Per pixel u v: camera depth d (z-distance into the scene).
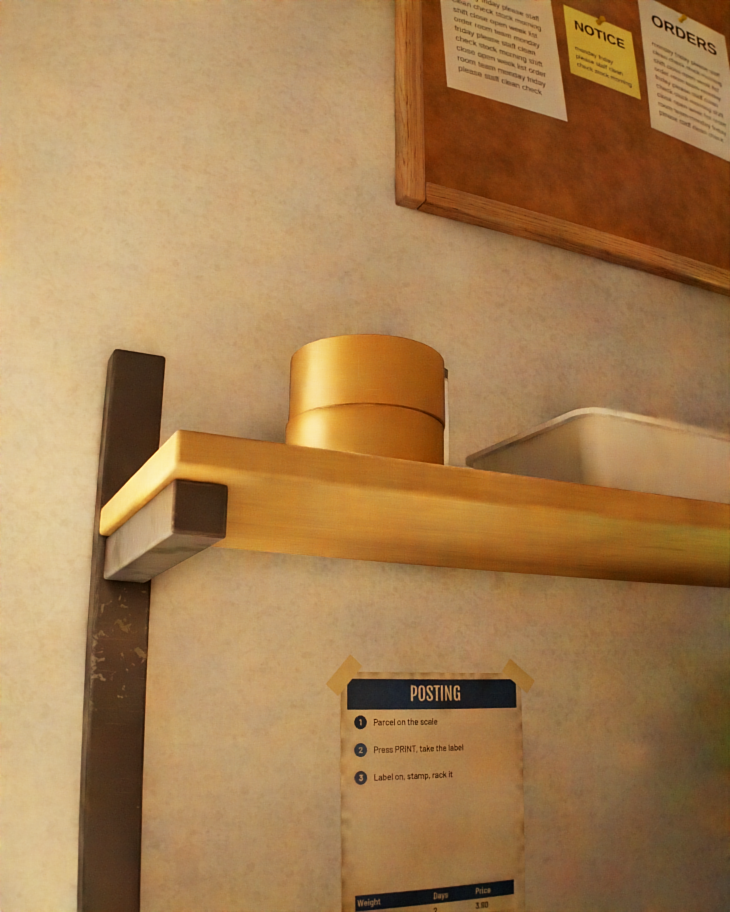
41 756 0.657
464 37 0.980
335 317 0.847
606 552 0.713
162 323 0.777
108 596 0.663
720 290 1.059
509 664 0.835
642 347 0.998
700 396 1.018
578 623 0.879
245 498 0.553
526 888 0.792
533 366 0.928
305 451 0.519
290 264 0.841
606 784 0.851
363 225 0.884
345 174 0.889
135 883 0.621
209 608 0.737
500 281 0.936
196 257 0.804
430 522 0.611
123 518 0.611
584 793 0.839
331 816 0.737
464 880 0.768
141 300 0.774
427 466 0.549
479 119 0.959
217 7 0.876
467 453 0.871
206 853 0.689
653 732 0.887
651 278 1.030
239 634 0.742
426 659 0.805
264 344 0.812
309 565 0.781
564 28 1.054
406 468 0.543
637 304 1.010
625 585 0.913
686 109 1.110
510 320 0.930
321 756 0.746
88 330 0.749
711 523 0.633
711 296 1.066
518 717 0.827
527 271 0.954
